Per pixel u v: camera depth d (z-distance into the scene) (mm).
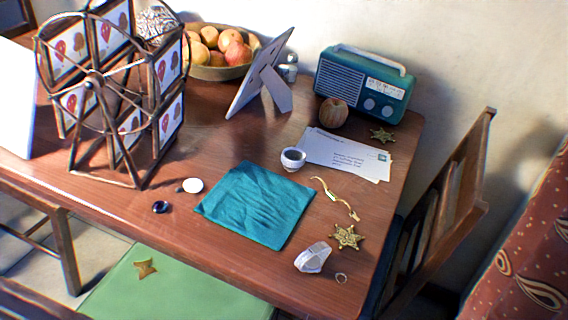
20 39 1370
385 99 1244
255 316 1093
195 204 948
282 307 909
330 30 1361
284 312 1642
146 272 1137
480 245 1562
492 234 1519
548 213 591
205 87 1307
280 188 1016
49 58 844
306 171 1080
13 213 1815
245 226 914
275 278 833
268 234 907
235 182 1010
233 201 964
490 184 1424
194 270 1170
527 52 1181
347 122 1269
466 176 1000
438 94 1335
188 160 1052
